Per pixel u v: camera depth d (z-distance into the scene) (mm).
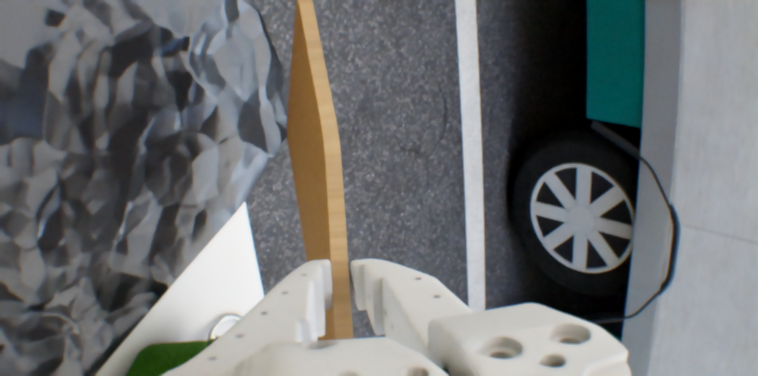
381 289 138
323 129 166
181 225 266
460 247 2090
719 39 1511
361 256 1718
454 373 83
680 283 1826
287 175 1462
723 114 1572
